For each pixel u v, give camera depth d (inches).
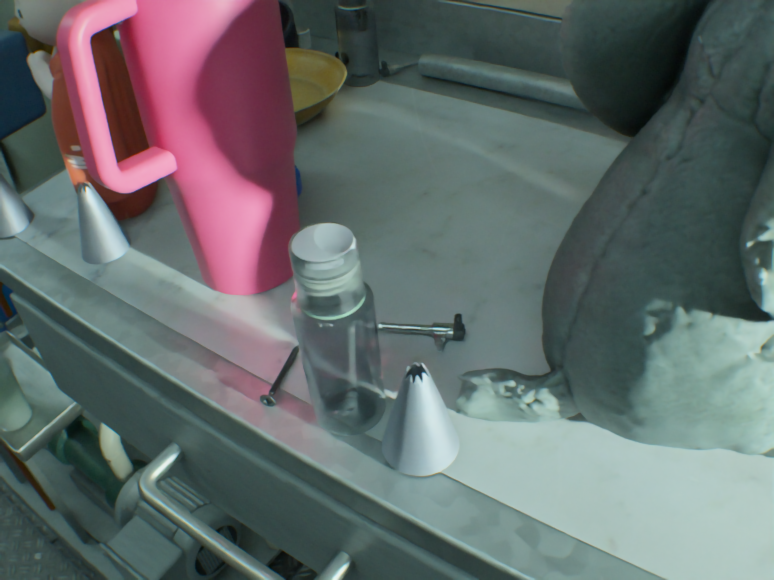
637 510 11.08
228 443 14.17
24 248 18.23
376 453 12.49
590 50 10.44
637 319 9.99
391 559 12.72
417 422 11.47
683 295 9.56
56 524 47.32
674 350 9.75
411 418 11.46
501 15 22.81
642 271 9.95
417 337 14.57
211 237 14.80
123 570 39.02
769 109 8.36
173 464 16.21
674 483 11.39
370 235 17.34
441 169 19.44
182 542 39.60
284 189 14.81
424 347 14.34
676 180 9.57
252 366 14.26
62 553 48.42
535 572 10.48
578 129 20.86
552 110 21.88
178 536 39.84
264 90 12.98
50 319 17.44
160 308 15.82
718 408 9.83
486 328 14.63
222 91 12.44
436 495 11.73
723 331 9.41
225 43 11.92
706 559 10.22
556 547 10.78
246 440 13.57
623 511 11.10
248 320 15.31
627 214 10.26
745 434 10.07
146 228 18.33
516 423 12.71
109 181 12.27
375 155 20.26
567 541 10.84
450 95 23.07
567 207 17.70
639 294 9.95
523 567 10.57
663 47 10.07
